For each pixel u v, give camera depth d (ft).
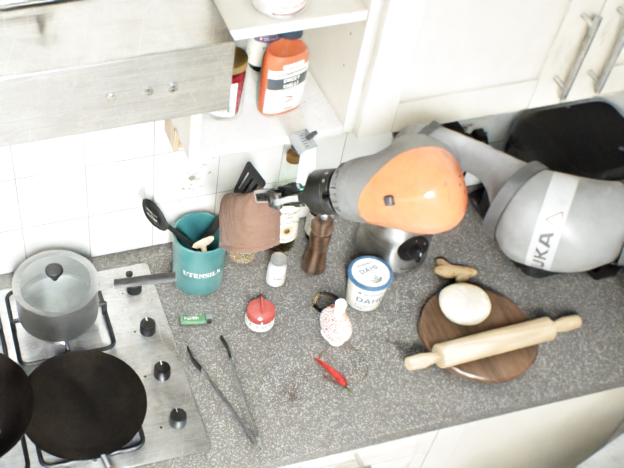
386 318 6.643
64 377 6.110
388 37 4.716
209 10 4.035
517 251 4.127
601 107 6.594
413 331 6.567
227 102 4.137
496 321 6.455
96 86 3.882
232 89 5.067
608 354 6.435
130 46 3.866
